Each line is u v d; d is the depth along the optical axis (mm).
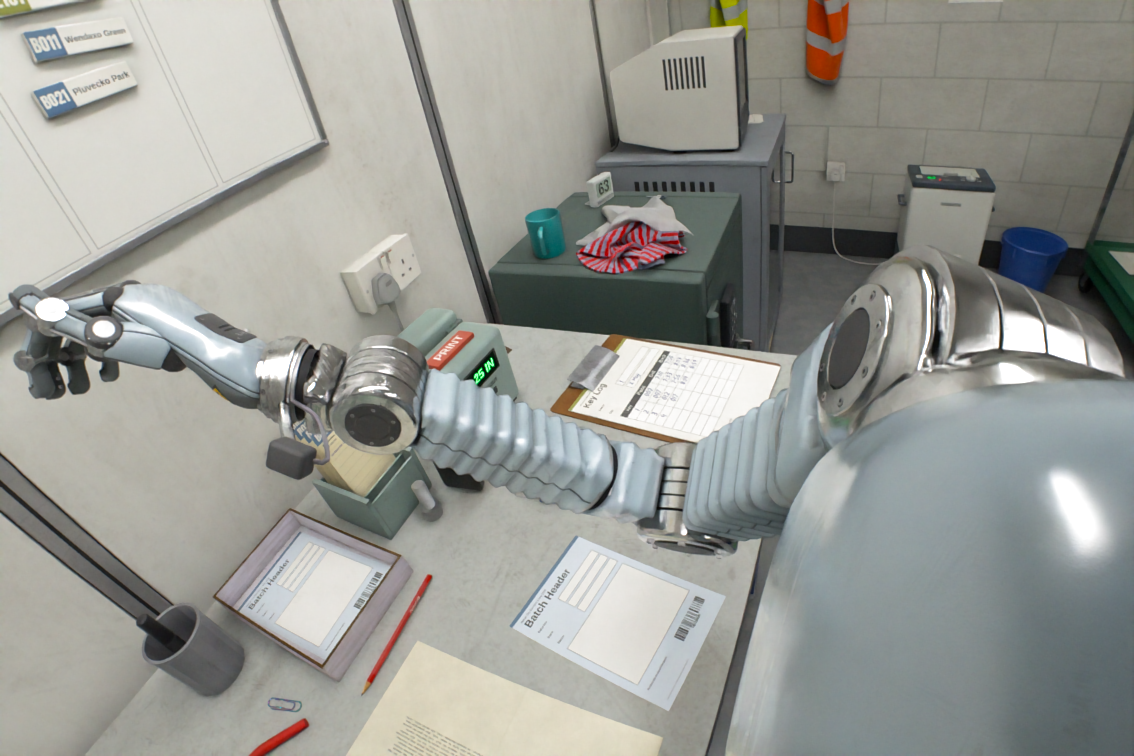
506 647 580
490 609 623
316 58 744
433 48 975
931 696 51
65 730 507
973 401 89
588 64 1590
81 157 476
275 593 673
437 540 718
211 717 540
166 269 597
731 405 827
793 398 267
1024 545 56
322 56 753
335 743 508
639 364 947
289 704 547
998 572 55
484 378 830
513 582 649
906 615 61
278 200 735
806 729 64
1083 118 1805
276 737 506
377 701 543
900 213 2393
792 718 69
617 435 825
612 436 825
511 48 1211
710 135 1508
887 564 69
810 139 2360
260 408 352
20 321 455
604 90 1713
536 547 686
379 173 913
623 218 1154
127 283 319
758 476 307
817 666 70
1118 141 1792
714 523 377
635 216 1139
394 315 927
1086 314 171
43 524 487
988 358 138
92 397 531
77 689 522
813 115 2284
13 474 458
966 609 55
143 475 596
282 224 749
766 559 1419
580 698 521
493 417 404
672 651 547
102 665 550
